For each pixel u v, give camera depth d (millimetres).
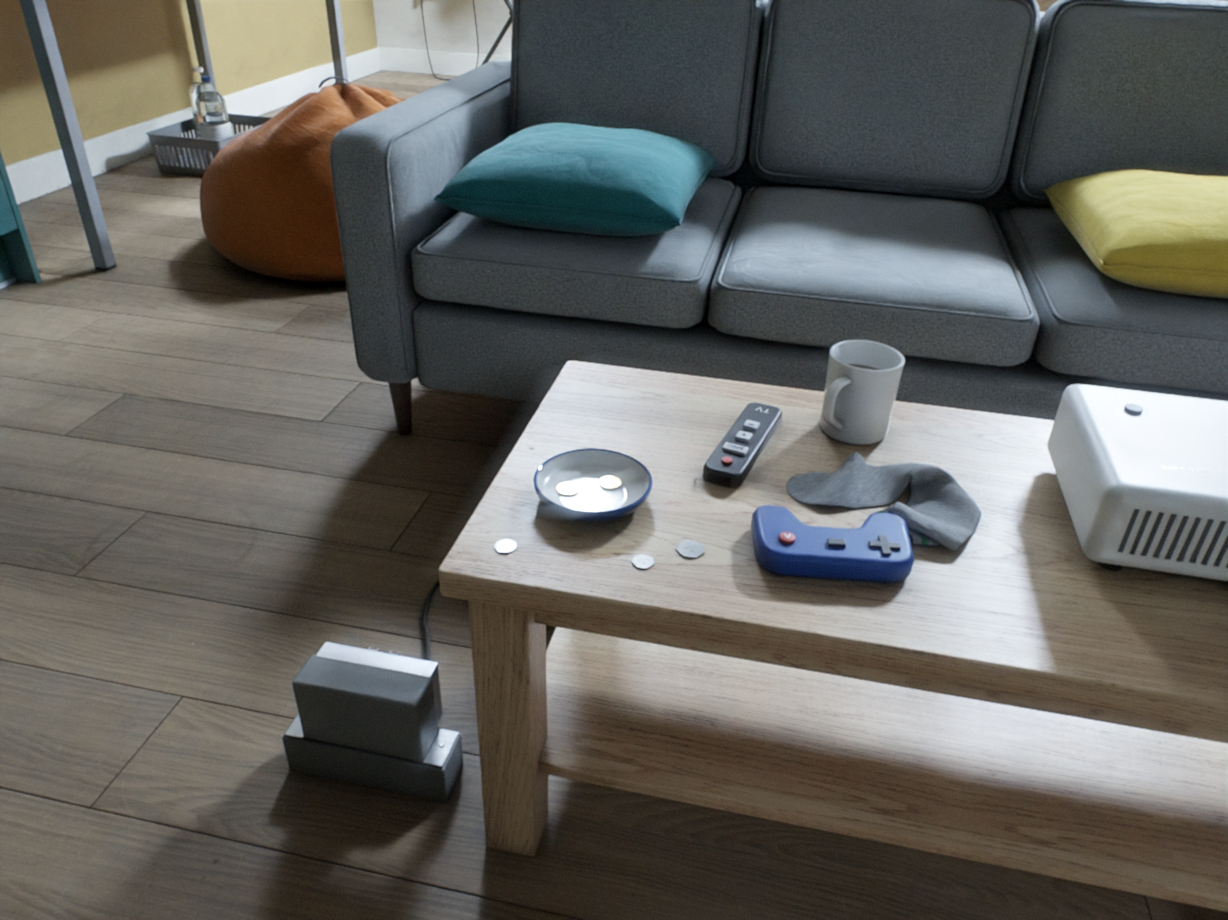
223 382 2030
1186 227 1378
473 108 1829
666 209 1493
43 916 986
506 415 1944
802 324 1479
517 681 917
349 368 2106
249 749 1183
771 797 976
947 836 942
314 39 4670
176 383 2019
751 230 1682
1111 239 1399
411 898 1017
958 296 1443
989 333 1422
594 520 887
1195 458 851
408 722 1064
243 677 1288
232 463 1753
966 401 1519
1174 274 1375
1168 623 806
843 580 843
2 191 2328
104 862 1042
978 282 1485
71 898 1005
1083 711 811
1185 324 1381
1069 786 1001
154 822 1090
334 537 1567
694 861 1066
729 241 1688
